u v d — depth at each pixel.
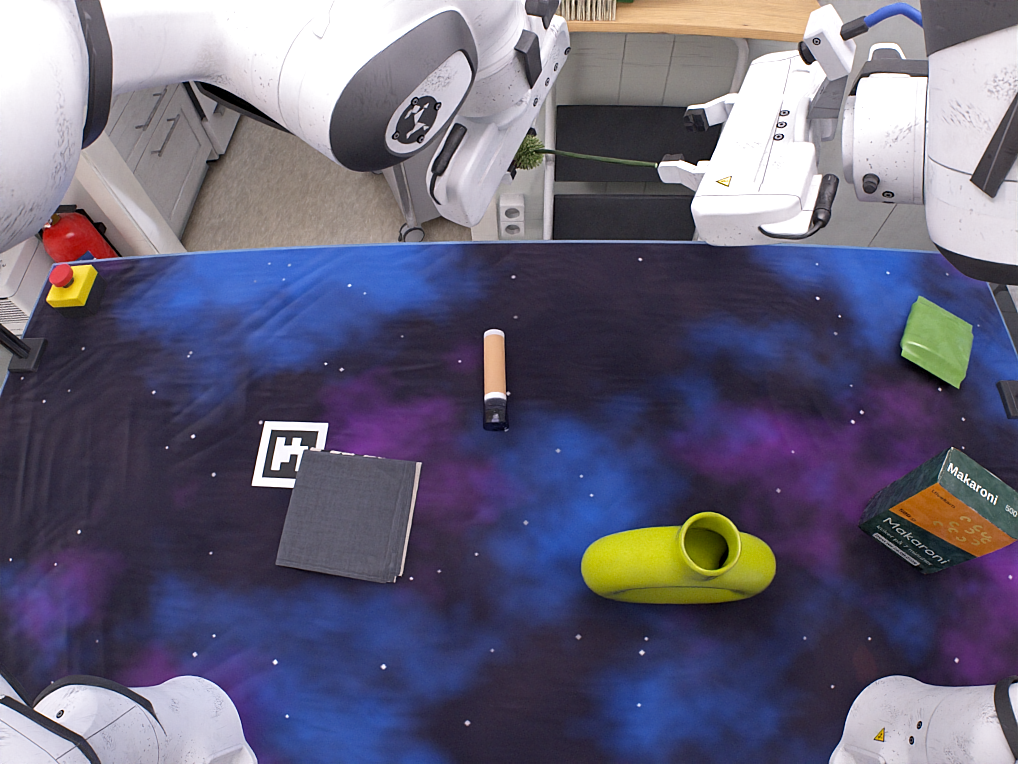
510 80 0.401
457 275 0.897
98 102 0.234
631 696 0.624
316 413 0.798
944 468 0.547
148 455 0.775
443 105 0.341
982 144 0.238
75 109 0.191
